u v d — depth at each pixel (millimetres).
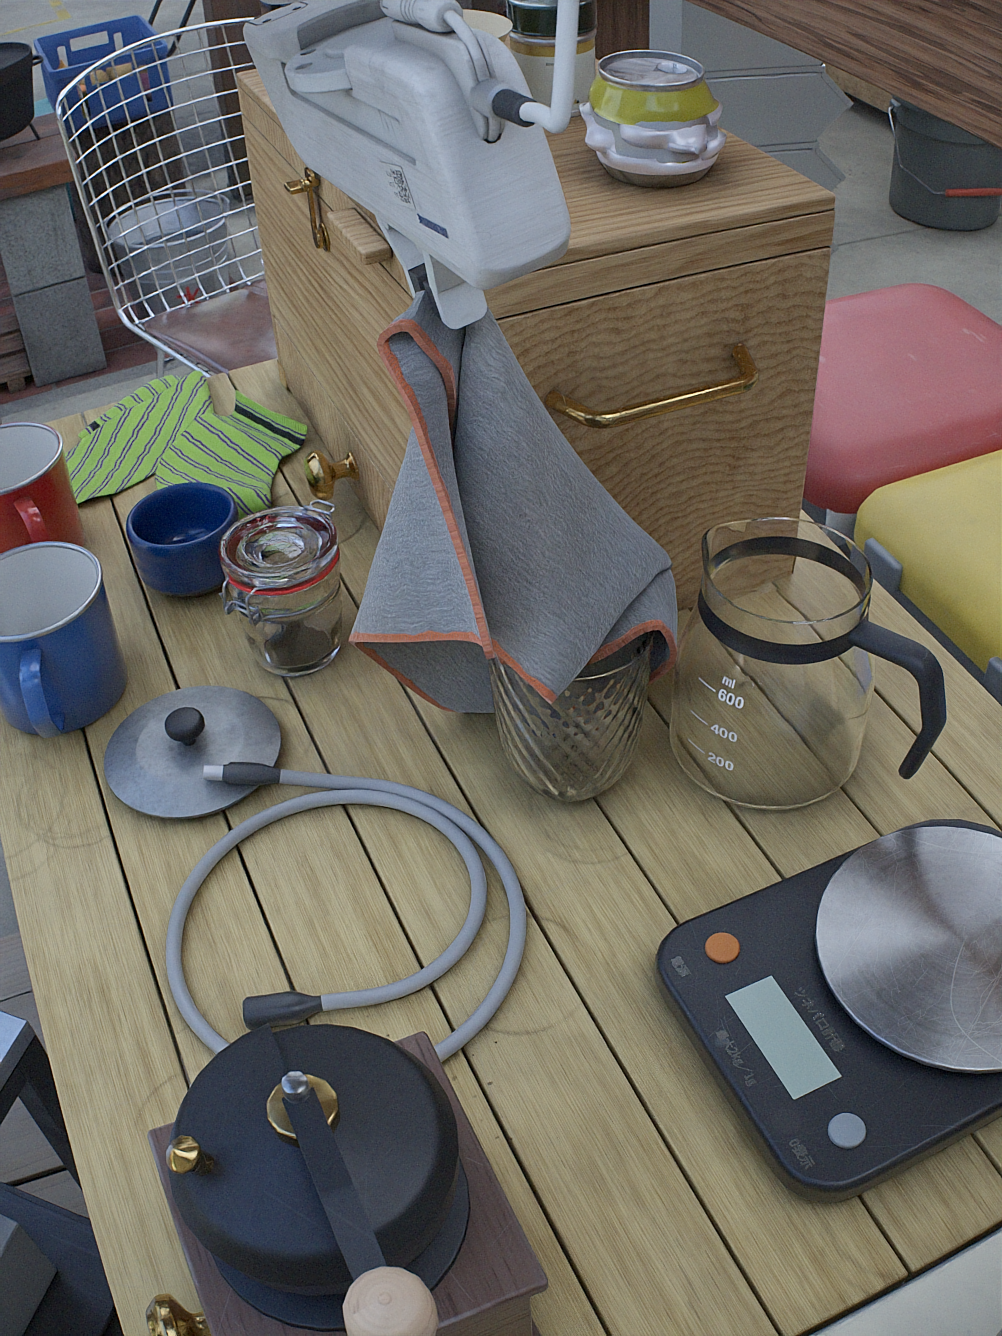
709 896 622
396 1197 365
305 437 925
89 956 610
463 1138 439
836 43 779
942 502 1156
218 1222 359
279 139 771
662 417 677
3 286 2886
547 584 544
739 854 640
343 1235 333
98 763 706
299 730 718
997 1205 492
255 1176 365
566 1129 535
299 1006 571
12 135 2222
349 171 469
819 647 594
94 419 977
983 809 655
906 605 1172
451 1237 409
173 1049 571
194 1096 390
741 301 649
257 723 708
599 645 579
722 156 670
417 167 391
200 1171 366
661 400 628
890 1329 394
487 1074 556
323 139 482
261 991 593
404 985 583
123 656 750
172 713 688
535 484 529
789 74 2246
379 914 623
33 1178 1293
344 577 816
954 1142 507
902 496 1174
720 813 660
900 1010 534
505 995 581
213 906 631
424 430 491
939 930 563
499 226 384
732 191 633
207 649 772
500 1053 564
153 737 699
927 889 580
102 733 723
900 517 1153
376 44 391
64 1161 878
